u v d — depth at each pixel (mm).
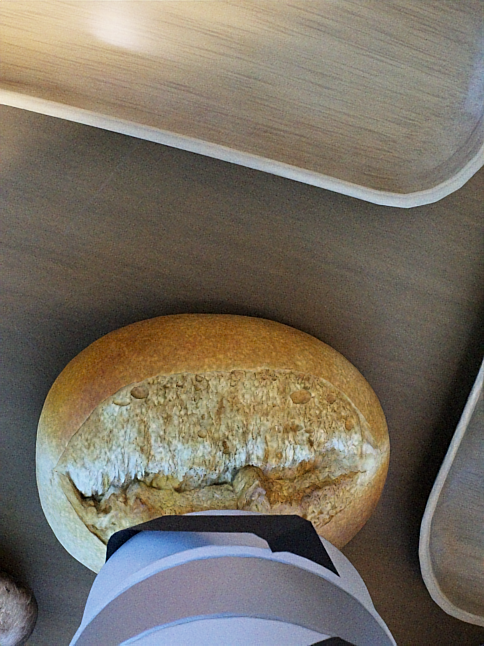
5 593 314
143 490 295
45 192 310
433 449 371
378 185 320
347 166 319
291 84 314
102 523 293
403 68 321
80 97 292
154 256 324
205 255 328
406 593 388
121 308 327
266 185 326
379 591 384
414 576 386
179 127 300
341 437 307
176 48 303
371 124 324
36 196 310
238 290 334
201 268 329
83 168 311
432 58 322
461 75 325
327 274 340
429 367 360
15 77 286
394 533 378
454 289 354
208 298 333
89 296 323
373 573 381
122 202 317
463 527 380
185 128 301
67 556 348
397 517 376
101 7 293
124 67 300
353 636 149
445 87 326
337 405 307
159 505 291
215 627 140
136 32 298
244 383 296
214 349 297
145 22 298
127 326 309
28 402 328
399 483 372
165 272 327
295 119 317
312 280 340
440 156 327
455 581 381
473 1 319
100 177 313
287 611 147
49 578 349
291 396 303
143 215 320
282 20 308
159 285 328
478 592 386
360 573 379
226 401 294
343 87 318
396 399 361
